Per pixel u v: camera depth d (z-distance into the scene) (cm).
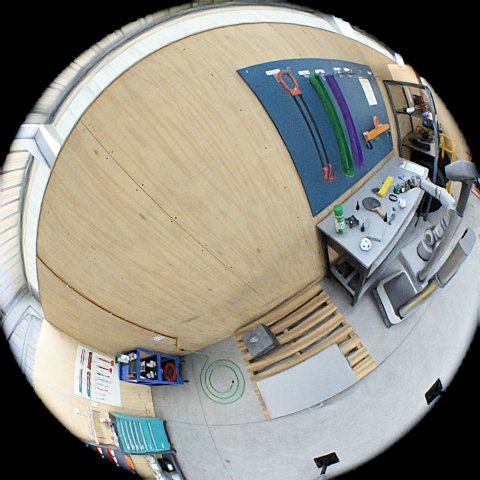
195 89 35.5
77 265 59.1
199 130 49.0
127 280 80.4
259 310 150.7
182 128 46.1
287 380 75.9
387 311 76.2
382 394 34.8
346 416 41.2
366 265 61.6
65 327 82.3
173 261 84.0
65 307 69.1
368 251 64.6
